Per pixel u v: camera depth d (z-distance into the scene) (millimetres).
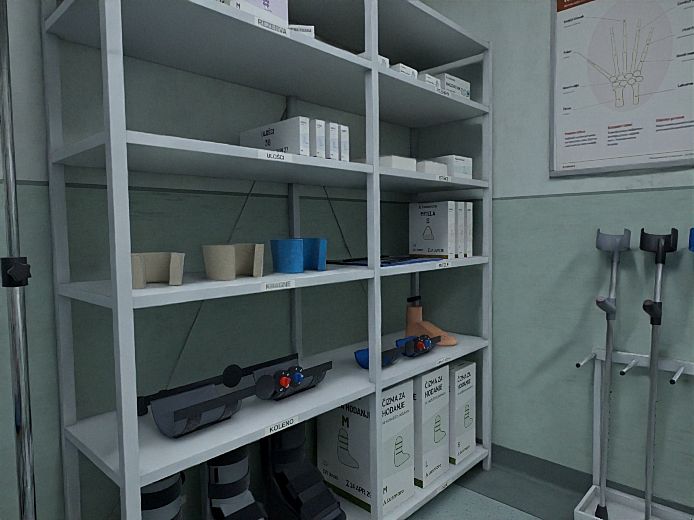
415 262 1729
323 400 1363
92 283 1195
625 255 1748
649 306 1505
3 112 862
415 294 2329
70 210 1223
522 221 2009
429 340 1814
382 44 1934
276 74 1482
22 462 896
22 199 1146
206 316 1520
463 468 1938
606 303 1605
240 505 1384
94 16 1068
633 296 1736
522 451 2061
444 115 2051
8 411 1136
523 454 2055
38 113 1166
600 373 1808
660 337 1684
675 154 1622
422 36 1860
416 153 2300
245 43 1234
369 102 1460
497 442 2140
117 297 911
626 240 1654
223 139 1549
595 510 1741
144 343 1375
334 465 1760
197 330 1498
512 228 2041
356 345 2006
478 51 2027
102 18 890
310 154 1373
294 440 1535
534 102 1949
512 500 1875
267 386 1271
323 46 1295
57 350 1203
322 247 1469
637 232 1717
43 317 1185
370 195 1476
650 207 1685
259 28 1144
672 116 1623
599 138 1783
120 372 919
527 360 2025
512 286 2054
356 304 2054
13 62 1125
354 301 2044
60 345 1187
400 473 1688
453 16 2185
